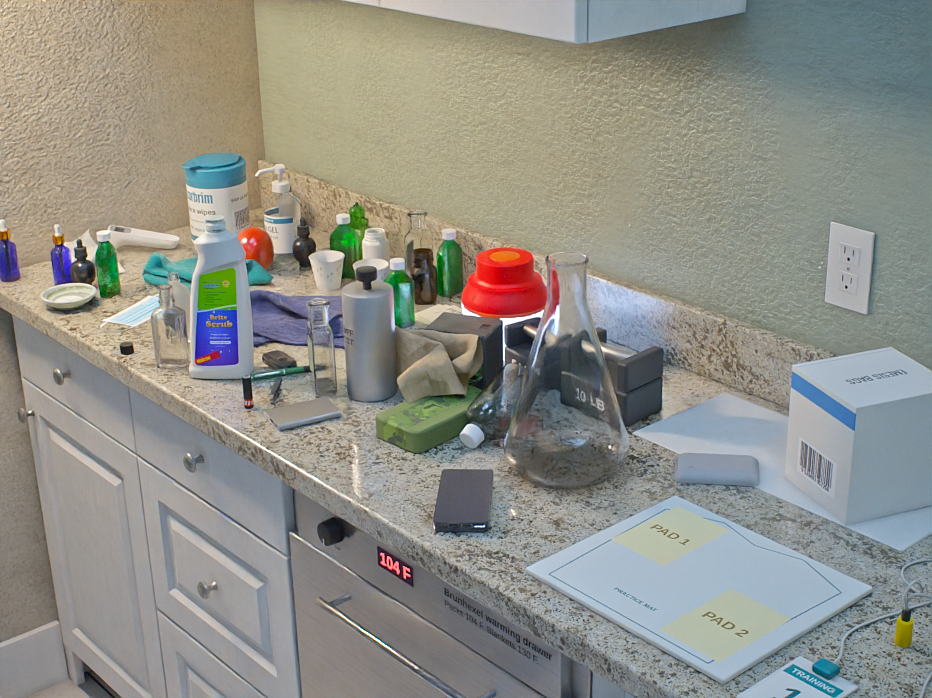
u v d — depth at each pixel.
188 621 2.462
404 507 1.853
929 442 1.782
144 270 2.655
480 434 1.992
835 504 1.795
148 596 2.568
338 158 2.839
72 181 2.773
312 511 2.033
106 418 2.498
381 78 2.664
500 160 2.469
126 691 2.781
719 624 1.578
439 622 1.857
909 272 1.899
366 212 2.776
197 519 2.325
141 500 2.478
